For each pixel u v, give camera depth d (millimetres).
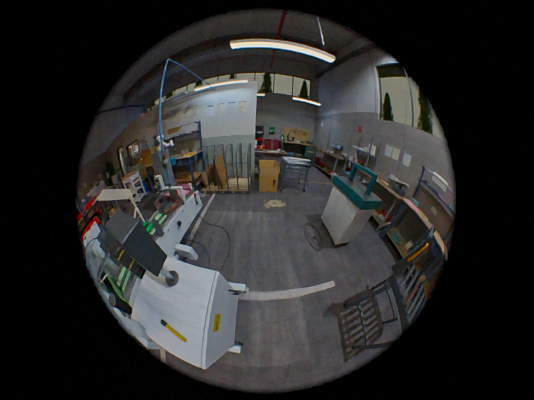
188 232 1403
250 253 1261
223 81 1302
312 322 567
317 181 3252
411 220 858
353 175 1140
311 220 1793
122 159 2580
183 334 111
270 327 564
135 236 118
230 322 380
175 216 664
